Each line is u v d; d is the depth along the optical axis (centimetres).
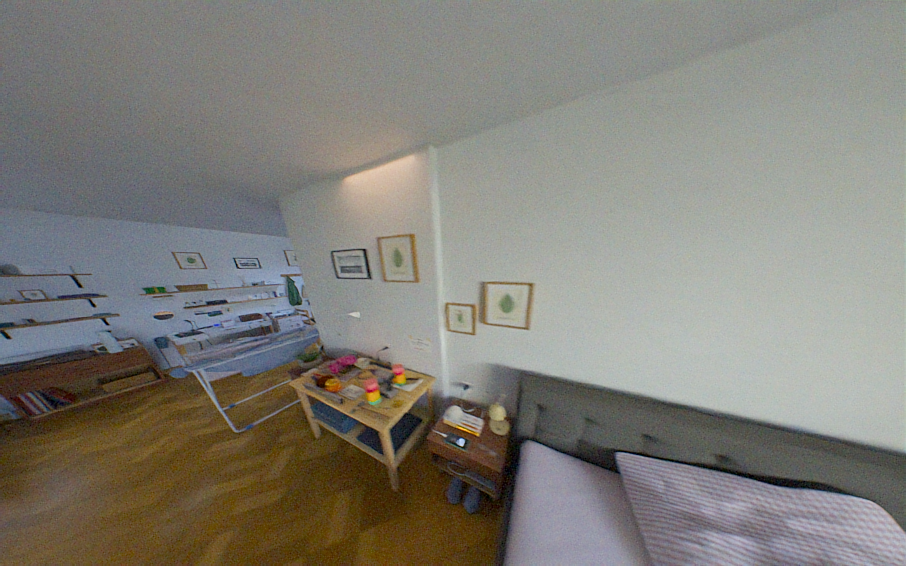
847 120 50.8
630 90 65.2
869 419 65.1
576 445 98.6
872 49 46.8
